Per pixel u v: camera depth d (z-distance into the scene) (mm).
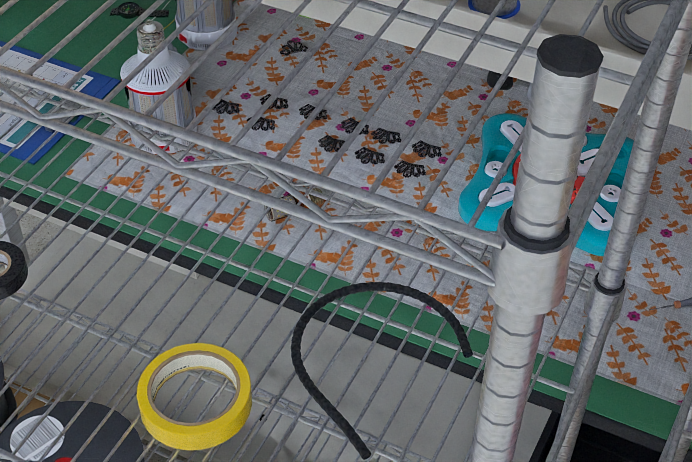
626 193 975
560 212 469
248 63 576
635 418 1321
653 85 889
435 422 1981
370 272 1484
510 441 595
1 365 1439
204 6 614
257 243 1520
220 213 1561
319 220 532
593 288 1070
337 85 564
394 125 1706
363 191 508
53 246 2296
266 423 1974
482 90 1772
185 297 2185
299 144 1670
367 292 1460
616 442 1912
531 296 496
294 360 991
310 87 1771
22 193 1589
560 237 479
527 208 469
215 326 2133
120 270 2234
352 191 508
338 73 1798
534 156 448
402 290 1055
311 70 1803
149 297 2184
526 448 1944
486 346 1397
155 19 1903
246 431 1961
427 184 1611
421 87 1775
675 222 1561
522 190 465
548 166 448
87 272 2229
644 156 937
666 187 1613
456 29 608
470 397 2021
